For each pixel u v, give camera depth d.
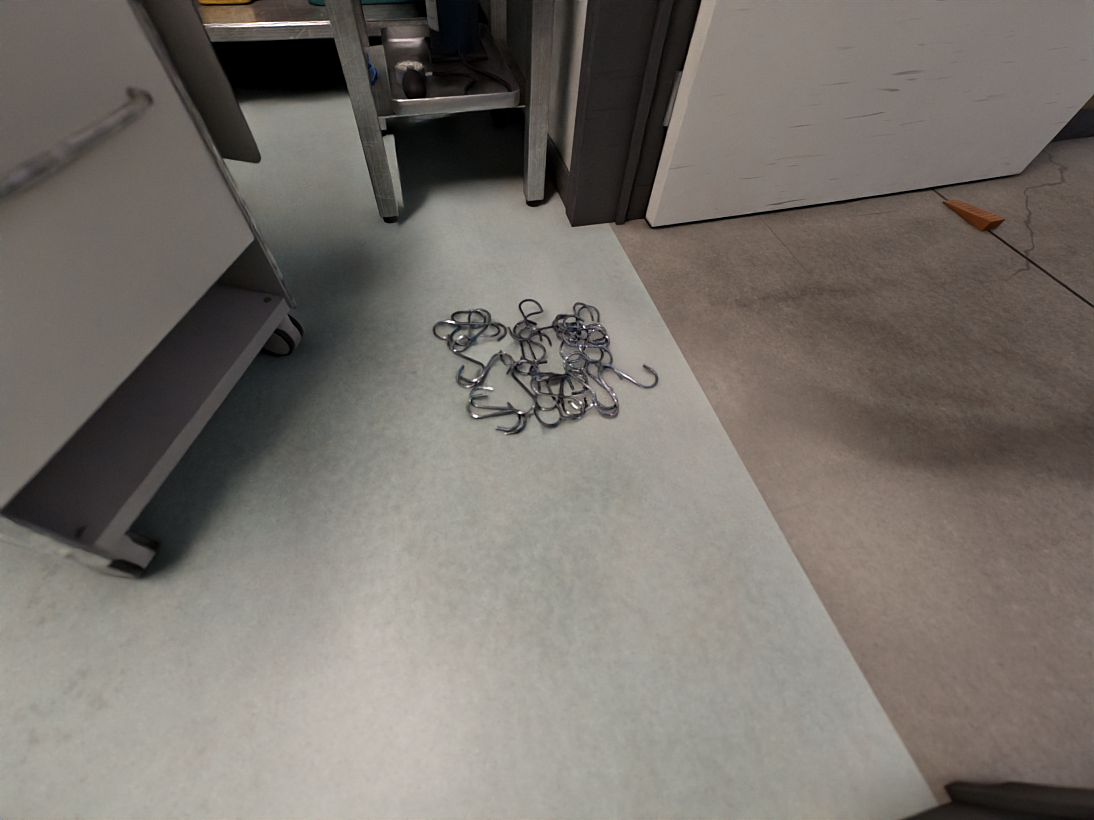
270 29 1.159
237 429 0.717
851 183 1.086
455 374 0.793
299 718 0.509
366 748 0.496
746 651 0.560
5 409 0.400
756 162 0.971
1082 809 0.374
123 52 0.440
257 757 0.489
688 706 0.526
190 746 0.493
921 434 0.749
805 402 0.780
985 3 0.834
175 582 0.586
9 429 0.406
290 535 0.625
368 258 0.962
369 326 0.851
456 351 0.817
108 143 0.440
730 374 0.811
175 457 0.579
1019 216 1.115
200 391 0.617
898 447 0.734
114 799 0.469
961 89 0.962
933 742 0.515
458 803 0.472
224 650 0.545
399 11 1.228
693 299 0.919
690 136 0.886
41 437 0.430
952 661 0.562
